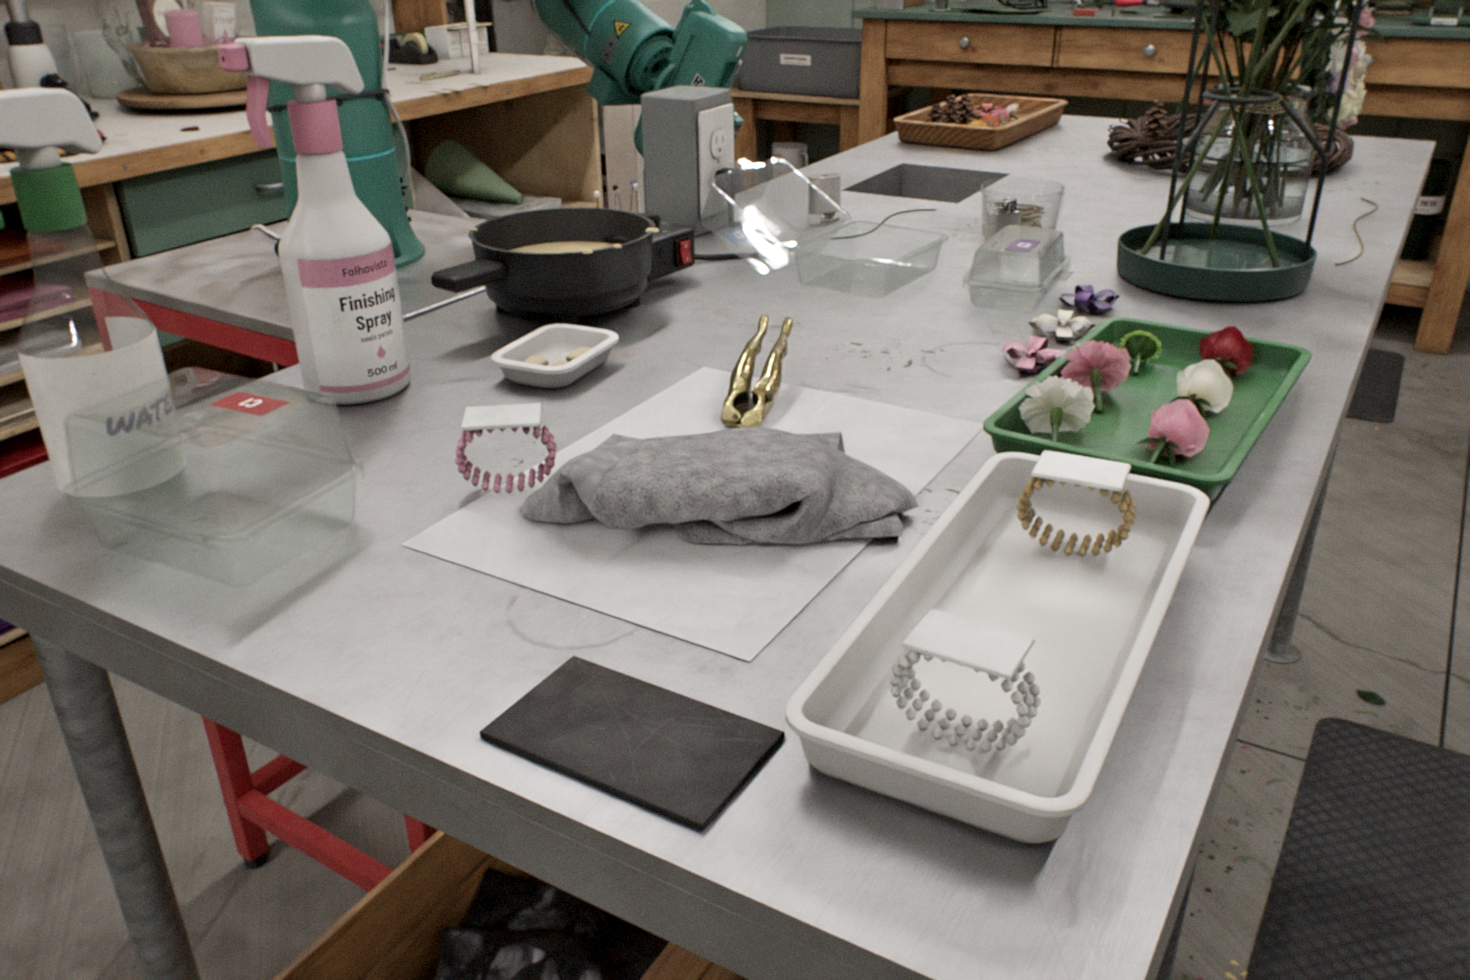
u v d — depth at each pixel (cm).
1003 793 44.8
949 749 51.3
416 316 116.4
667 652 58.8
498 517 71.9
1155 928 42.6
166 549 69.1
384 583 65.3
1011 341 99.2
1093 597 62.3
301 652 59.3
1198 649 58.3
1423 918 156.4
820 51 443.6
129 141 203.7
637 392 90.2
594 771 50.2
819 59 445.2
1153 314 105.0
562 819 48.6
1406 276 351.8
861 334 101.4
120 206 203.2
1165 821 47.6
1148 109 431.0
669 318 106.1
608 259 100.5
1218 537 68.5
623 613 61.9
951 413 85.5
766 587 64.1
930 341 99.5
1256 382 89.2
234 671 58.3
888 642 57.9
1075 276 115.8
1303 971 149.0
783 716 54.1
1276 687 203.9
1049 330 101.6
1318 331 100.3
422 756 52.3
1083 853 46.0
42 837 175.5
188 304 121.2
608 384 91.7
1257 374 90.7
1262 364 91.1
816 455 68.6
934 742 51.8
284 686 56.7
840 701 53.5
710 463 67.8
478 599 63.6
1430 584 233.4
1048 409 80.0
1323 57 194.7
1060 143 178.2
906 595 59.7
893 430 82.7
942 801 47.0
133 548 69.3
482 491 75.3
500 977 110.5
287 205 128.8
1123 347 93.0
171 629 61.4
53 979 152.1
